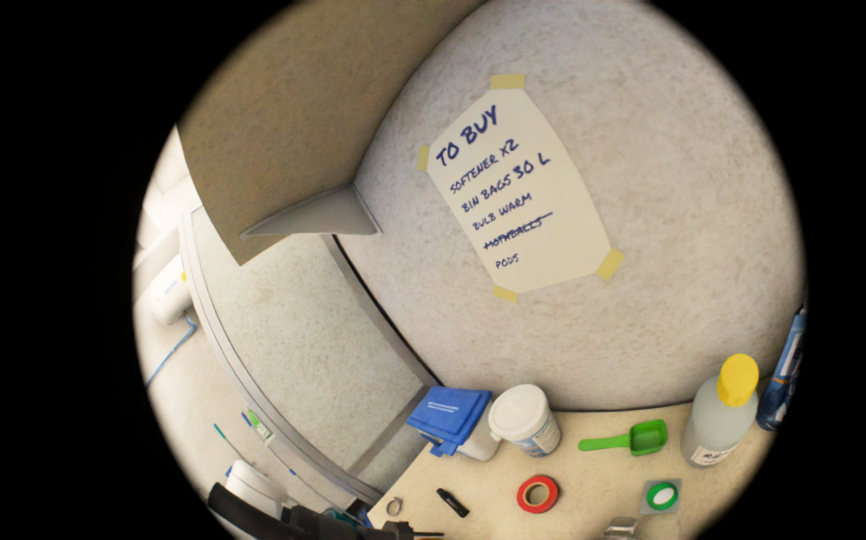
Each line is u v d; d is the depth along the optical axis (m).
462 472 0.302
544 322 0.256
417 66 0.135
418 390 0.515
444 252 0.285
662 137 0.081
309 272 0.392
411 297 0.399
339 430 0.340
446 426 0.307
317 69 0.068
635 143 0.100
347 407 0.375
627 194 0.129
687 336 0.143
